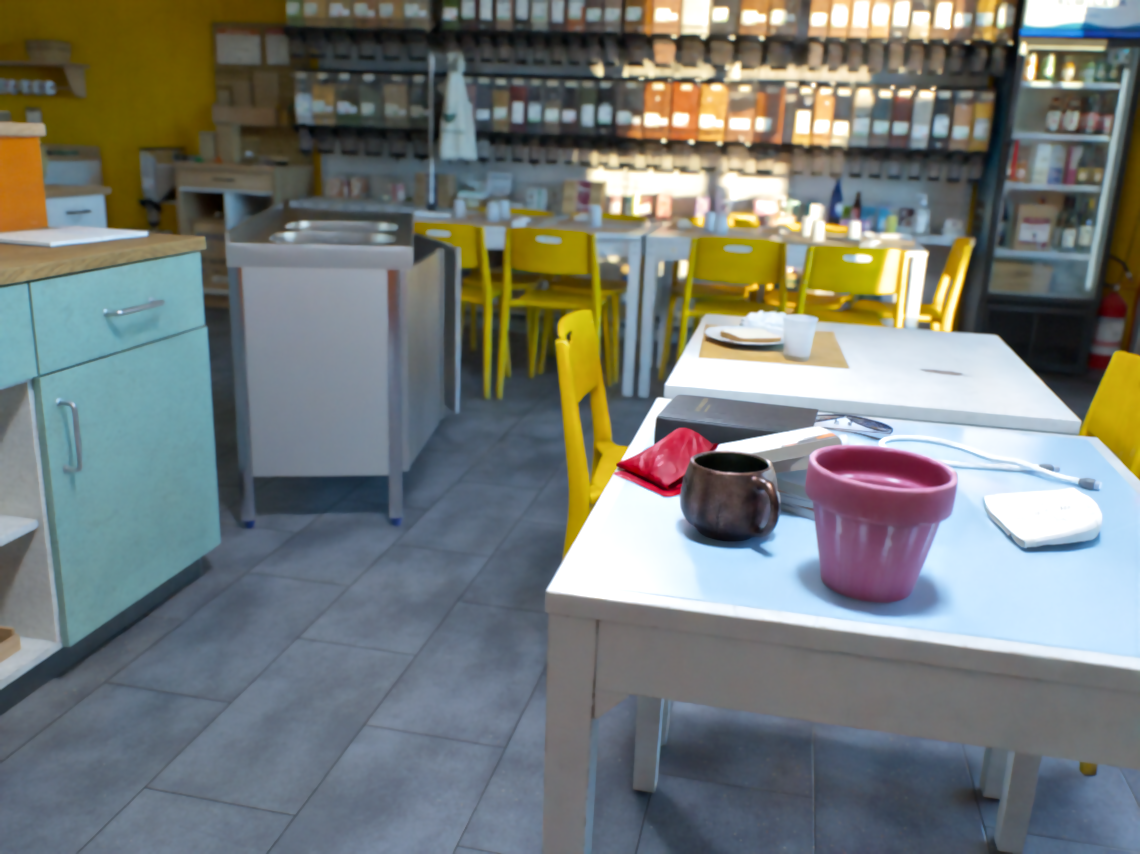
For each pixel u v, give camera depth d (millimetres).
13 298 1909
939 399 1810
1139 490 1363
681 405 1520
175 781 1891
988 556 1121
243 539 2990
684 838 1791
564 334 2121
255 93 6666
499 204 5076
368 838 1760
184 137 6920
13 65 6987
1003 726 938
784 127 6010
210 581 2711
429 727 2092
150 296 2317
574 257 4381
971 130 5433
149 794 1852
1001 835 1773
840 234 4963
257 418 2970
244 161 6842
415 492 3429
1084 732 923
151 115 6929
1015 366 2110
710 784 1944
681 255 4544
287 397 2965
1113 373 2181
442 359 3568
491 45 6251
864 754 2058
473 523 3180
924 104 5438
